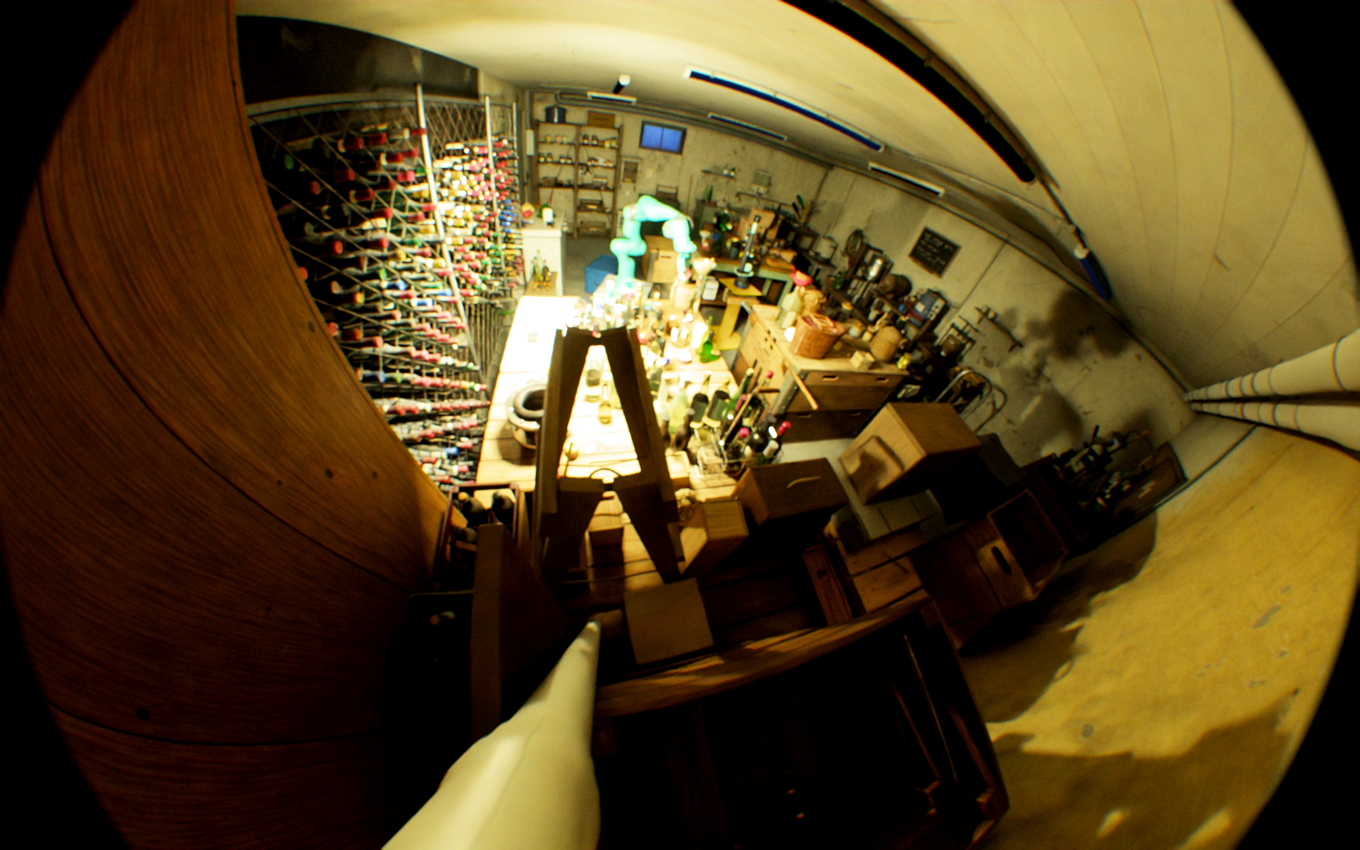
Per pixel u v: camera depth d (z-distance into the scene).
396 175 0.676
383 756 0.301
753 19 0.557
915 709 0.296
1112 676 0.222
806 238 6.034
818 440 2.724
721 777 0.445
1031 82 0.267
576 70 1.653
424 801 0.334
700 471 1.229
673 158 4.540
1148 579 0.340
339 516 0.382
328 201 0.447
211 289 0.144
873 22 0.350
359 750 0.259
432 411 1.141
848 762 0.329
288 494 0.278
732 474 1.249
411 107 0.863
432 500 0.734
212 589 0.133
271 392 0.255
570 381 0.595
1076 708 0.233
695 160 4.630
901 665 0.333
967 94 0.454
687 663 0.600
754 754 0.334
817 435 2.641
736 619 0.885
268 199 0.192
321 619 0.292
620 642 0.785
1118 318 1.526
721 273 3.888
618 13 0.640
